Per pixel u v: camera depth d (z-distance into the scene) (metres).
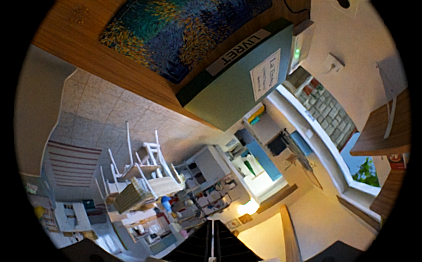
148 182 0.856
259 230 2.008
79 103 0.574
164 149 1.975
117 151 1.280
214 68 0.216
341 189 0.767
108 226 3.240
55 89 0.135
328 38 0.225
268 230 1.786
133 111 1.038
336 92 0.367
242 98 0.329
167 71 0.182
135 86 0.168
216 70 0.213
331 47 0.242
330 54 0.261
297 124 1.225
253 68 0.246
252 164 4.897
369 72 0.128
